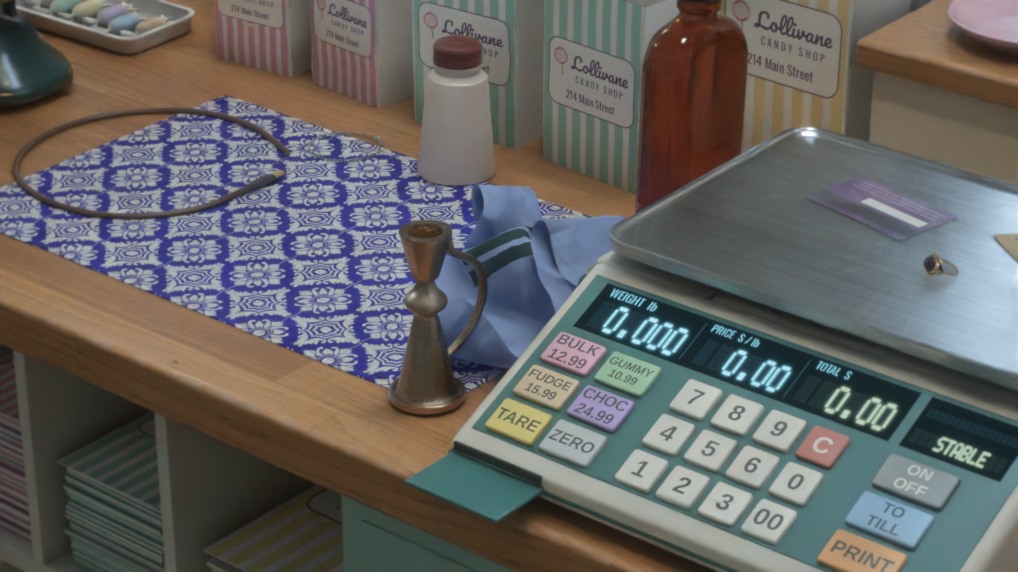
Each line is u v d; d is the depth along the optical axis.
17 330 1.745
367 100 2.072
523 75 1.966
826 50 1.897
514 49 1.949
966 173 1.662
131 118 2.044
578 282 1.627
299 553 1.775
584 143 1.932
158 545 1.823
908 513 1.383
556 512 1.492
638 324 1.541
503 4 1.940
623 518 1.446
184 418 1.657
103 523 1.856
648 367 1.510
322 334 1.697
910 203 1.623
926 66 1.806
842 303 1.495
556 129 1.950
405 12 2.051
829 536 1.390
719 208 1.618
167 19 2.217
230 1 2.133
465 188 1.917
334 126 2.030
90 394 1.889
